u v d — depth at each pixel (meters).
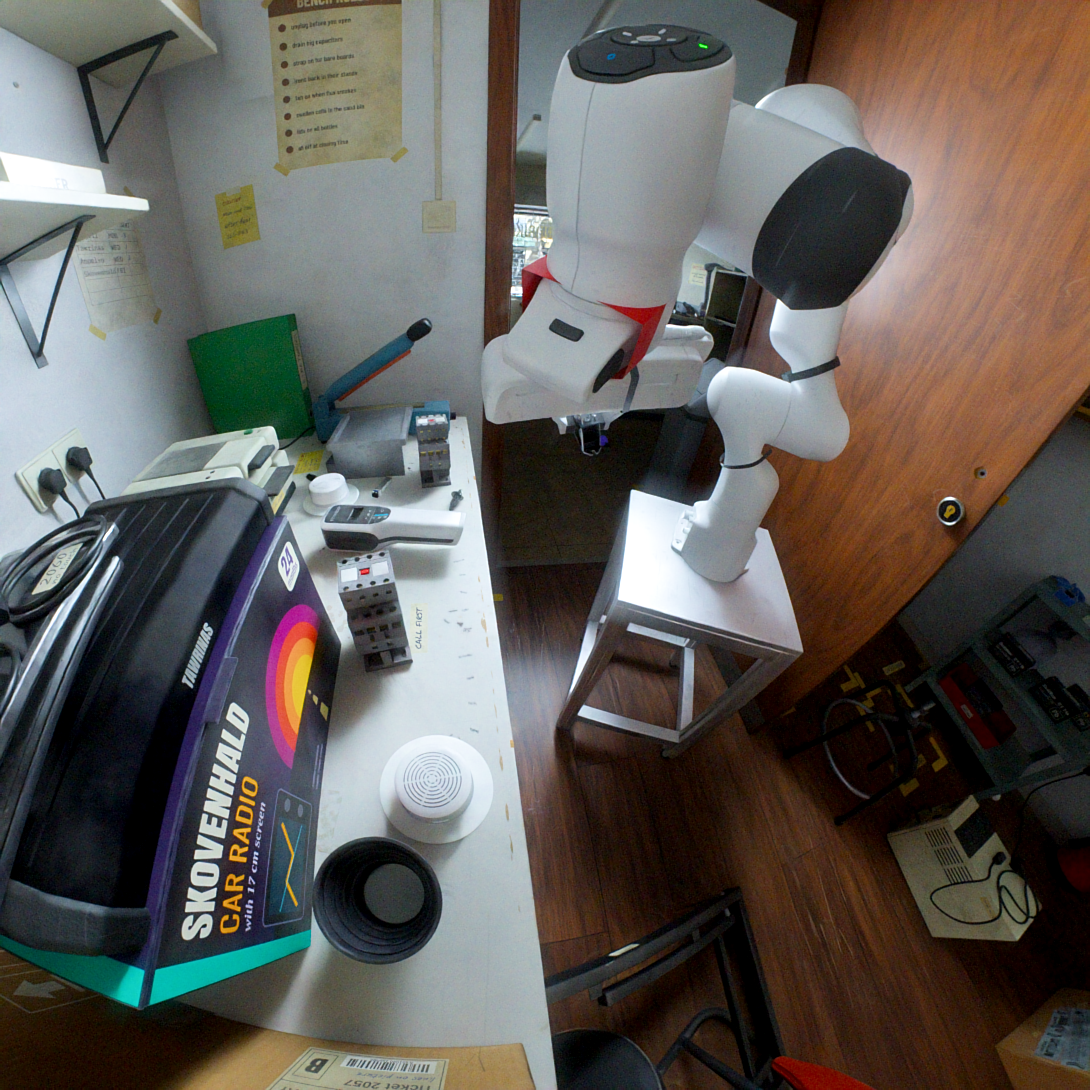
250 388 0.766
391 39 0.348
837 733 0.724
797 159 0.083
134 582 0.175
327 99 0.426
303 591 0.323
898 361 0.427
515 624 1.343
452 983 0.179
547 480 2.087
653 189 0.102
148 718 0.127
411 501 0.652
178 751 0.139
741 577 0.648
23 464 0.312
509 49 0.373
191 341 0.654
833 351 0.346
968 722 0.667
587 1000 0.480
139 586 0.172
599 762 0.958
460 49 0.376
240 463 0.477
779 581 0.638
